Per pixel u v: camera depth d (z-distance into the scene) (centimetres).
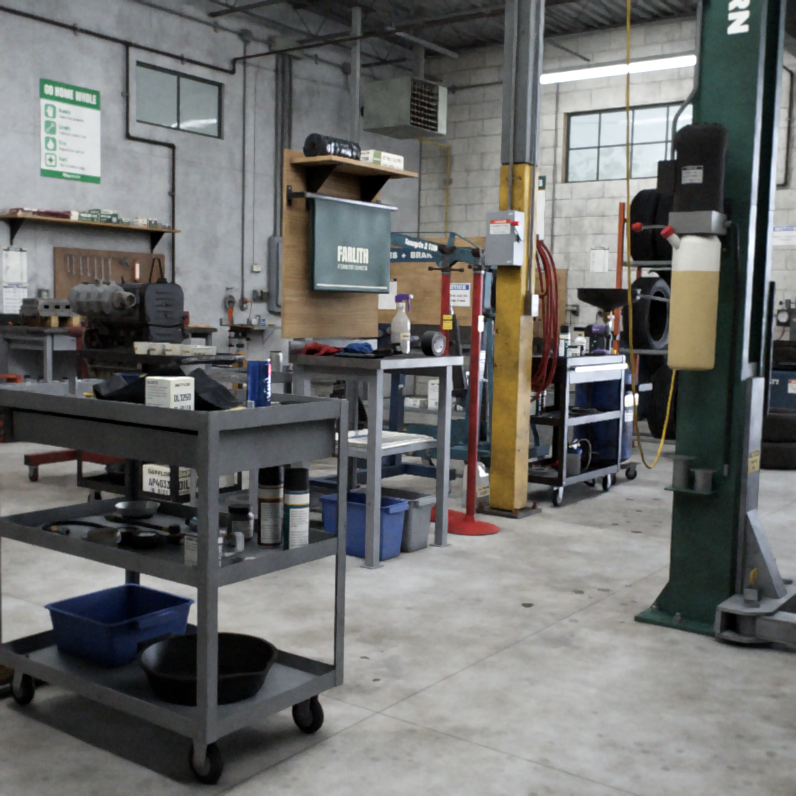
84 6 870.1
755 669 322.2
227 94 1010.7
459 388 693.5
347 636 344.9
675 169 342.3
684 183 337.4
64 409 251.3
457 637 346.6
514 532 513.5
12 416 272.6
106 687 248.5
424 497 467.9
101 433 249.0
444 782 240.0
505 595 399.3
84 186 883.4
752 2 341.6
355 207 468.0
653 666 322.7
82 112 875.6
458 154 1249.3
